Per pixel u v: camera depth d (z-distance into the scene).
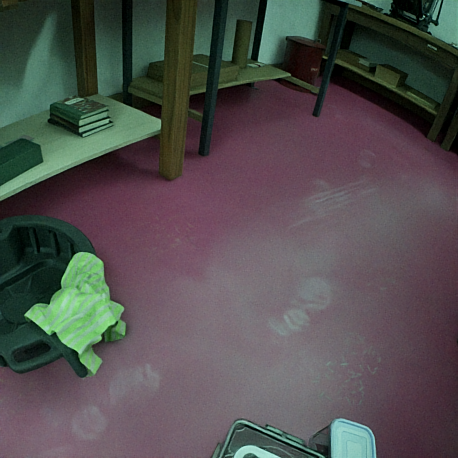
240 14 1.618
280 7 1.712
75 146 1.156
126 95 1.576
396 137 1.849
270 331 1.003
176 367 0.942
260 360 0.954
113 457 0.819
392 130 1.910
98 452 0.825
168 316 1.024
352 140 1.716
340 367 0.944
